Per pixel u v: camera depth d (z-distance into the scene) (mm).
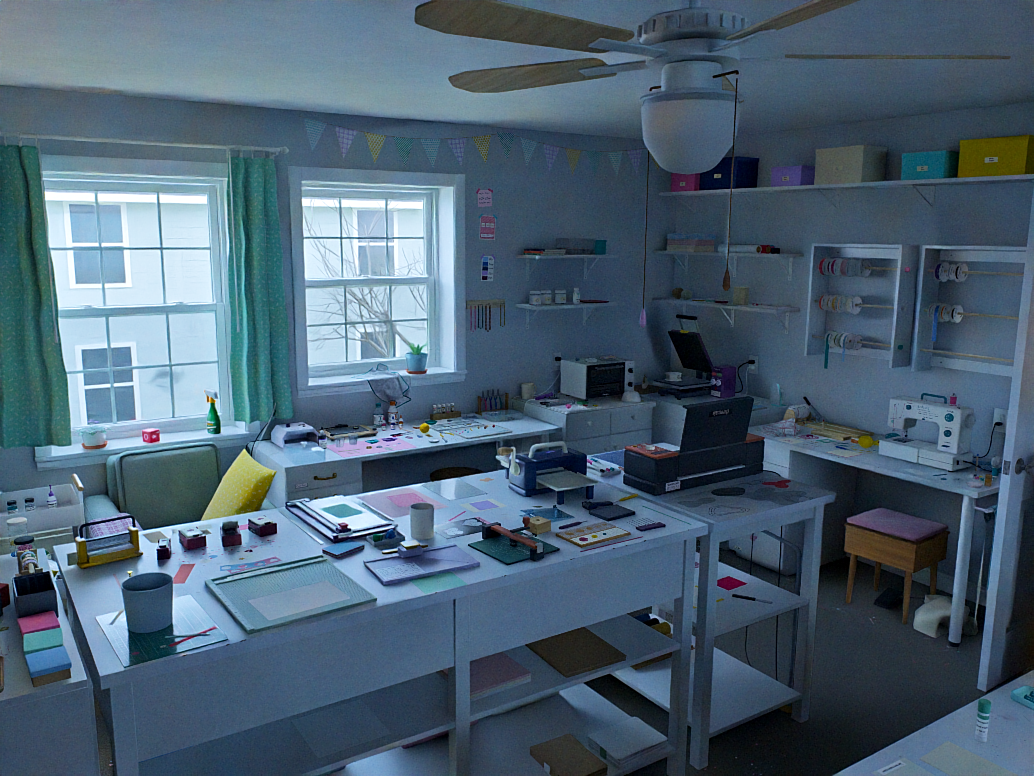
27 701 1746
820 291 4913
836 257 4879
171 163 4086
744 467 3304
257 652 2042
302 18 2493
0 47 2919
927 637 3992
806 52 2914
